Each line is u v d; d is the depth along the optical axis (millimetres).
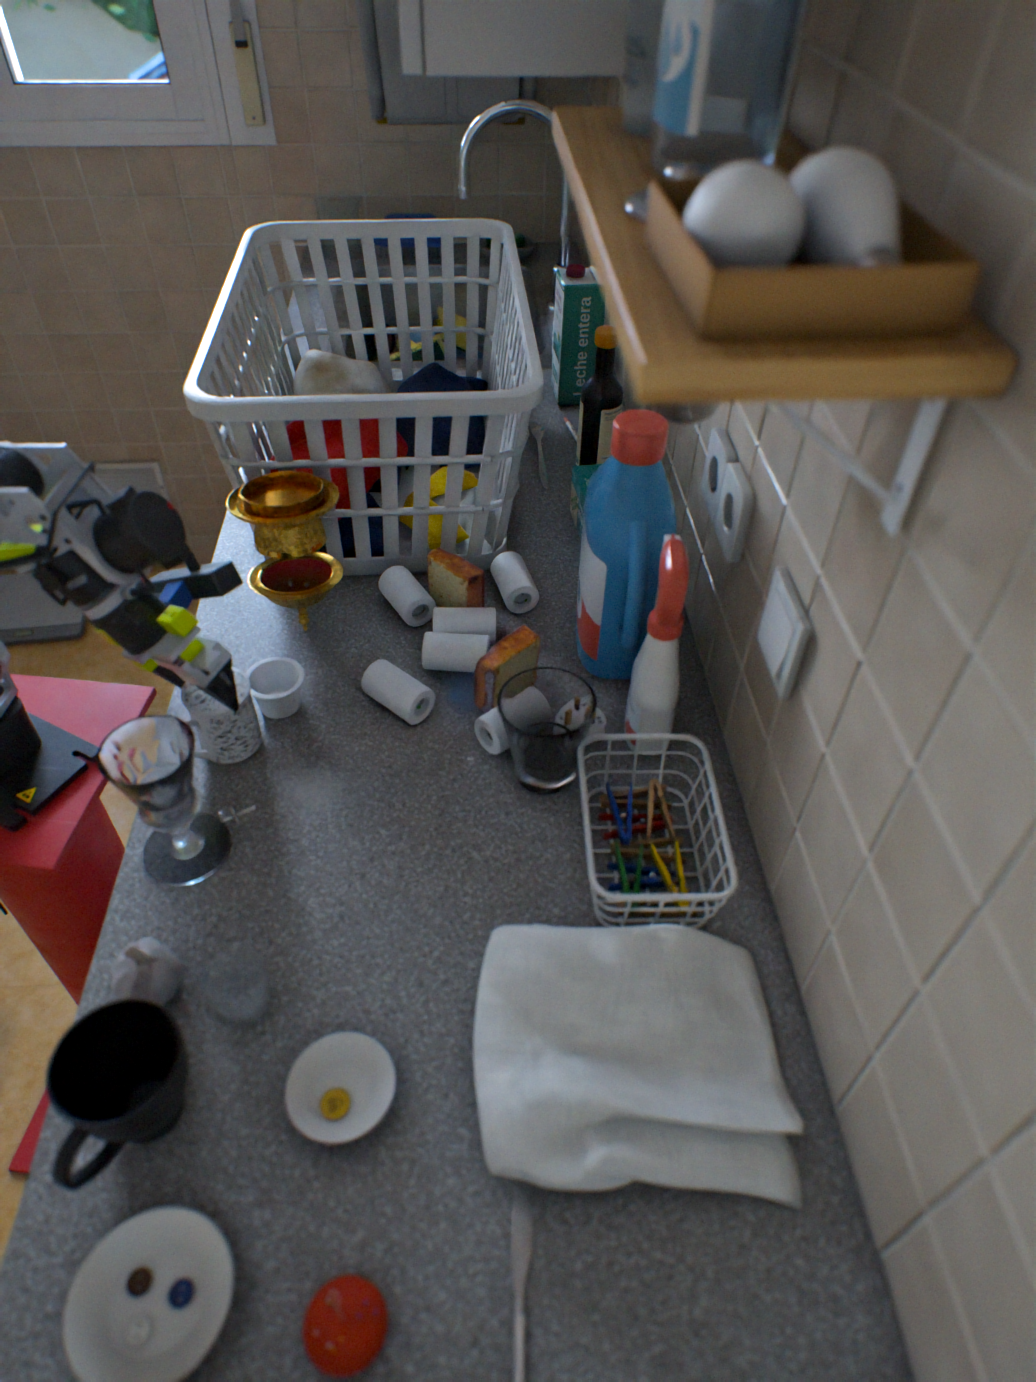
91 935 1186
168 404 2314
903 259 504
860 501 635
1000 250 463
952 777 524
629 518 915
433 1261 636
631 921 800
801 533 753
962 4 491
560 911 835
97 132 1879
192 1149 687
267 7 1749
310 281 1419
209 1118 703
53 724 1058
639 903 827
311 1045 724
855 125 625
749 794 913
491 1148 653
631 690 942
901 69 561
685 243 464
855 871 662
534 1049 706
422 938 814
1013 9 446
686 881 859
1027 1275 466
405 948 807
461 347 1927
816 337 452
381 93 1664
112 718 1079
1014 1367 480
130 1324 599
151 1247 632
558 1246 643
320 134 1905
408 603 1087
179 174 1945
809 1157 686
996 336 458
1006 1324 486
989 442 478
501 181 1986
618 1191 668
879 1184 638
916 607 561
